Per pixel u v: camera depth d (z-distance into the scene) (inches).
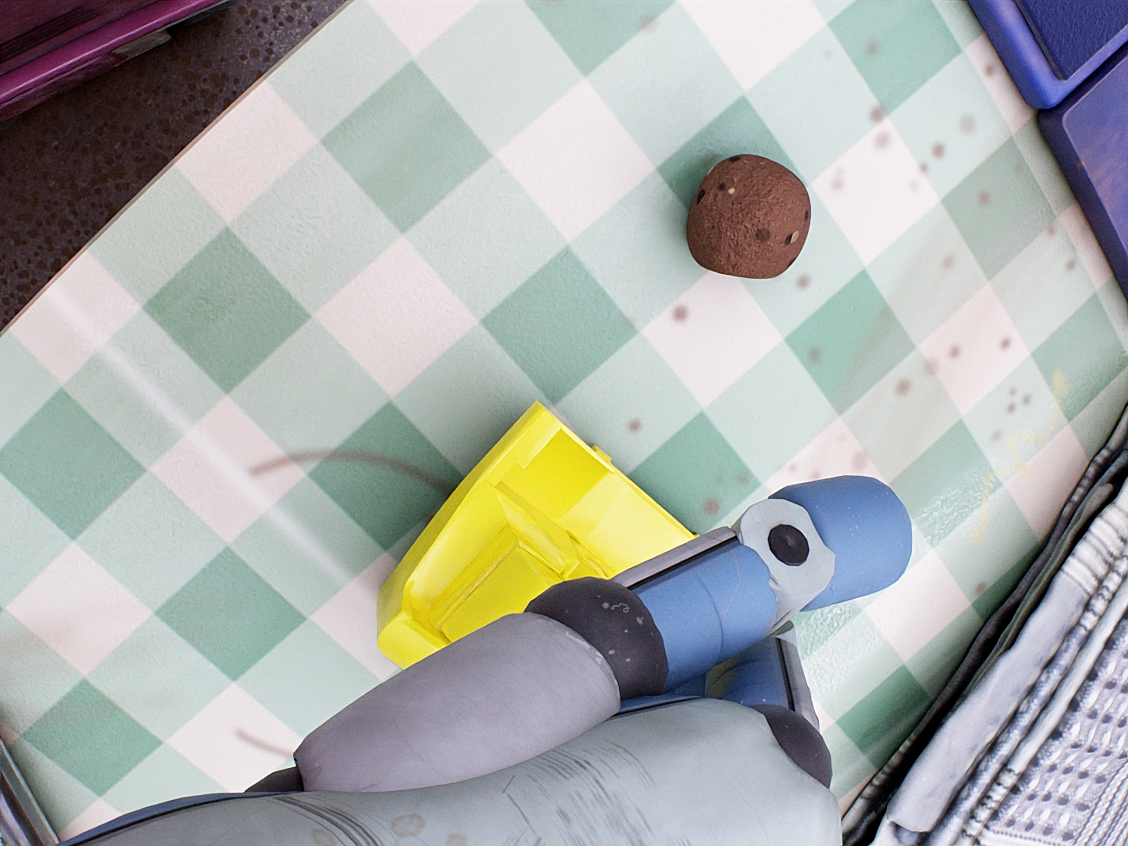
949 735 9.14
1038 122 8.13
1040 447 9.19
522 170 7.50
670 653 4.21
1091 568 9.00
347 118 7.13
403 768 3.25
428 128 7.27
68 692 7.99
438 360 7.80
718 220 7.06
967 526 9.27
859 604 9.27
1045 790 9.50
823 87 7.75
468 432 8.01
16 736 8.01
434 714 3.43
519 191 7.54
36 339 7.13
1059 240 8.58
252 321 7.42
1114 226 8.18
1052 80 7.69
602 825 3.17
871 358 8.53
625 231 7.79
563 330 7.92
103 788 8.31
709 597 4.37
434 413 7.91
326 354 7.61
